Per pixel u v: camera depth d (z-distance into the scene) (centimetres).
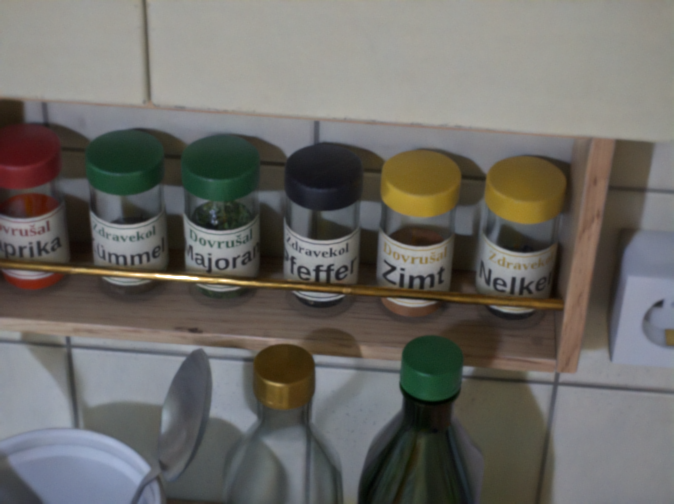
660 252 88.8
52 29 47.3
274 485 106.1
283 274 92.4
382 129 87.7
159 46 47.4
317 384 100.0
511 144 87.6
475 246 92.2
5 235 87.8
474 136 87.5
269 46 47.1
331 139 88.4
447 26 46.2
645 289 87.8
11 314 89.1
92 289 91.0
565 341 86.5
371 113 48.3
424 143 88.0
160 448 89.1
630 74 46.7
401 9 46.0
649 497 103.9
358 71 47.4
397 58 47.0
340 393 100.3
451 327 89.3
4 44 47.8
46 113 88.9
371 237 92.4
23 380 101.9
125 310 89.6
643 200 89.2
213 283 86.3
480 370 98.2
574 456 102.1
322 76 47.6
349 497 106.2
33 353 100.4
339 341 88.1
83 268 86.5
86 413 103.3
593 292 93.6
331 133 88.1
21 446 92.3
